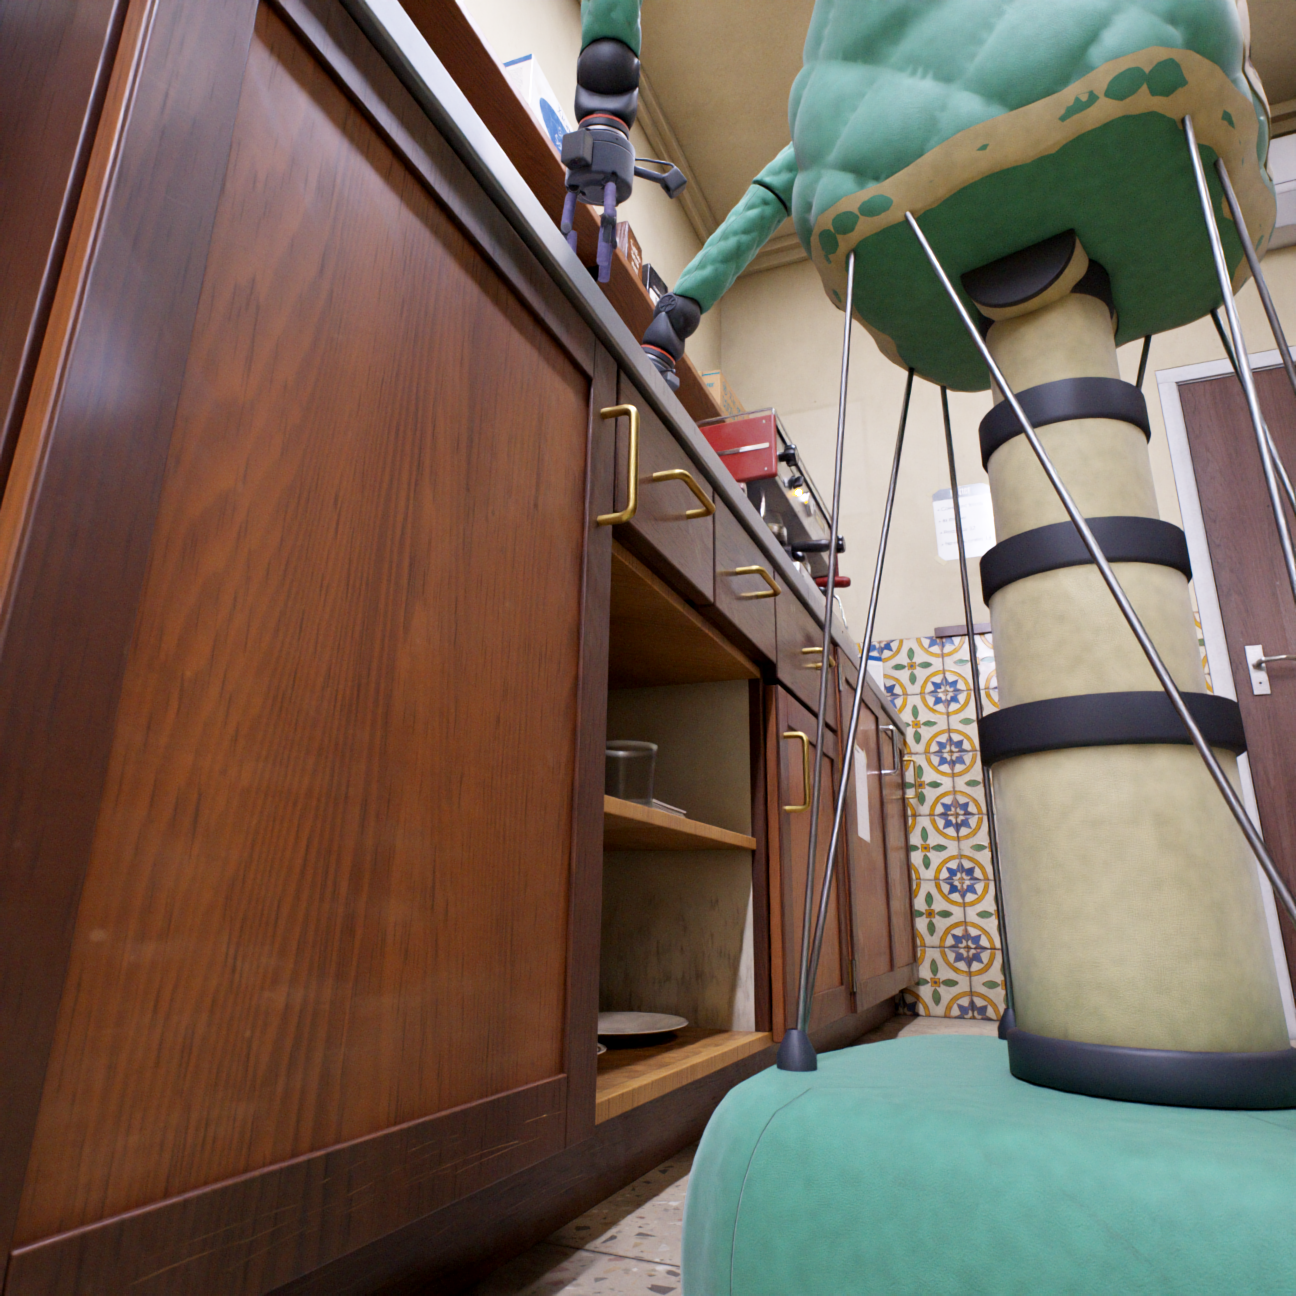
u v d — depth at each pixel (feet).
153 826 1.340
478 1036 2.042
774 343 11.875
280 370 1.680
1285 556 1.644
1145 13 2.017
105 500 1.299
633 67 3.601
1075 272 2.366
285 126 1.759
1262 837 8.322
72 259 1.347
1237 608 8.938
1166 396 9.732
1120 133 2.085
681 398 8.917
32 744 1.168
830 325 11.621
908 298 2.614
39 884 1.158
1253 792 8.447
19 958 1.126
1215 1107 1.710
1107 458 2.210
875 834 7.236
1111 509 2.168
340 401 1.829
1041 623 2.139
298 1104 1.540
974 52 2.237
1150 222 2.307
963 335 2.767
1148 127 2.071
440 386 2.173
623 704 5.127
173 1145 1.316
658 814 3.443
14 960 1.121
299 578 1.672
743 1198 1.749
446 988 1.952
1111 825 1.908
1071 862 1.939
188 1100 1.346
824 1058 2.228
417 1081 1.832
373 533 1.884
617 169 3.538
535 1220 2.628
